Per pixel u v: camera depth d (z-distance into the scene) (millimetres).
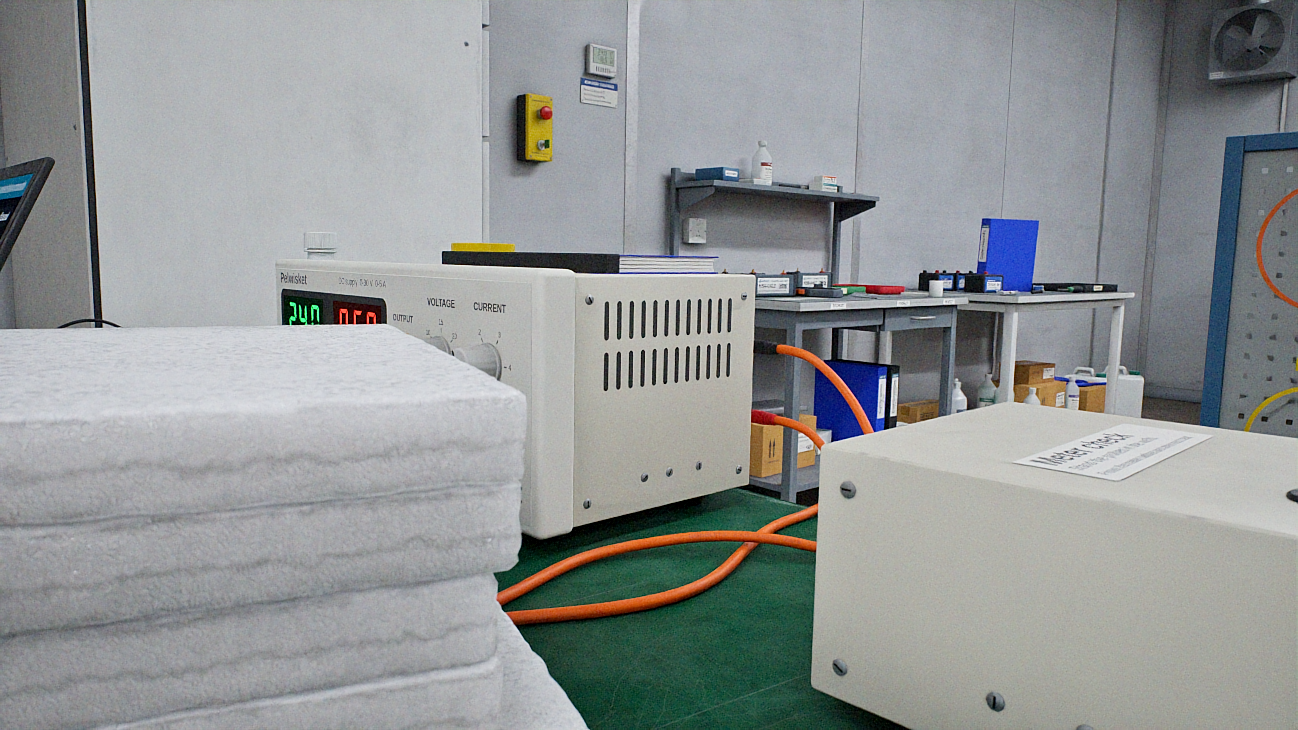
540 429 456
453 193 1712
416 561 201
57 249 1485
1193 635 221
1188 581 221
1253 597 211
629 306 492
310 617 194
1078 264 5439
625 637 373
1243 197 1670
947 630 267
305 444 187
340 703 197
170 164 1381
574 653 357
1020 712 253
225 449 182
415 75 1636
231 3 1416
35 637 174
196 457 179
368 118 1585
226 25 1415
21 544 169
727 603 411
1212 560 217
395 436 195
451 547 204
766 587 432
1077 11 5092
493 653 213
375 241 1616
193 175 1404
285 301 680
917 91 4088
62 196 1426
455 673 207
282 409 185
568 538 501
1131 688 232
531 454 461
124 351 276
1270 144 1627
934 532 268
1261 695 211
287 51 1481
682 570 453
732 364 555
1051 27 4900
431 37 1650
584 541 496
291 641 193
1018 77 4708
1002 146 4666
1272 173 1635
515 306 461
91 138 1312
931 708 273
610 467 494
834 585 295
